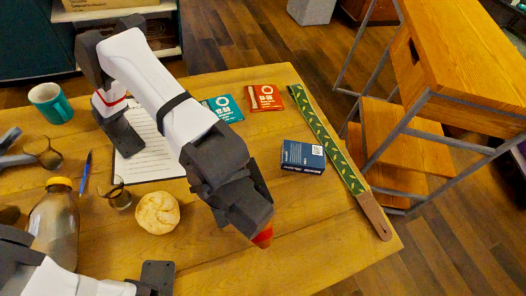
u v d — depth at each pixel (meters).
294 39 2.518
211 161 0.319
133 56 0.328
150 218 0.566
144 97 0.329
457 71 0.852
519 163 1.817
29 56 1.555
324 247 0.637
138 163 0.682
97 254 0.548
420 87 0.878
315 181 0.737
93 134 0.713
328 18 2.706
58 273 0.253
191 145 0.317
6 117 0.700
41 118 0.716
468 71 0.866
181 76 2.015
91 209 0.599
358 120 2.030
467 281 1.435
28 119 0.707
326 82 2.223
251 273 0.580
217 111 0.809
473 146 1.015
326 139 0.820
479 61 0.922
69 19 1.513
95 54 0.329
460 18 1.125
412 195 1.412
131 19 0.342
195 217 0.632
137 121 0.755
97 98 0.547
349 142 1.554
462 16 1.143
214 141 0.333
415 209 1.528
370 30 2.883
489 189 1.853
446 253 1.517
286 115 0.857
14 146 0.657
